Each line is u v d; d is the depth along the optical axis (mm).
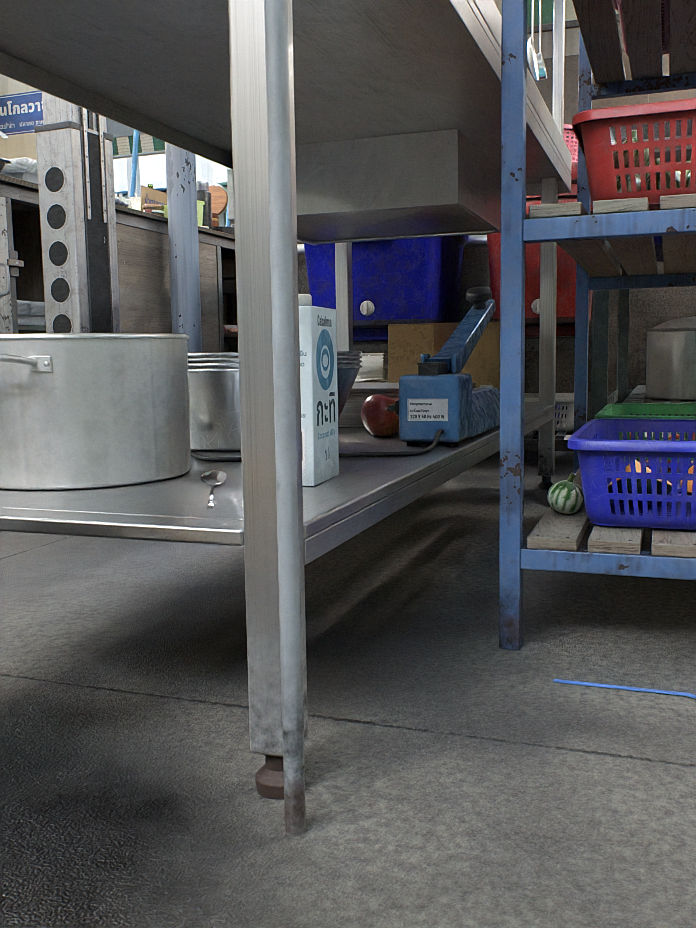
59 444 918
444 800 714
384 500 928
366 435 1502
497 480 2492
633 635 1119
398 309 2691
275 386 629
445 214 1914
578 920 561
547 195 2225
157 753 807
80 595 1351
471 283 3377
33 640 1138
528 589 1344
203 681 984
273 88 603
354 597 1315
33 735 850
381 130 1729
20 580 1449
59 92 1371
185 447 1029
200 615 1236
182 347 1016
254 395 685
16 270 2852
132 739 838
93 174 2201
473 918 565
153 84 1415
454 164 1732
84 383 917
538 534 1061
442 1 1100
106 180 2245
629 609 1232
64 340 907
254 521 698
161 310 3708
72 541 1752
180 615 1238
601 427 1381
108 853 645
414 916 567
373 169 1788
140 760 794
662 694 926
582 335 1843
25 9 1104
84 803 719
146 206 4043
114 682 986
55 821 691
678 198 953
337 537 798
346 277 2427
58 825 685
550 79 5197
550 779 746
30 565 1553
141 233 3554
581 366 1851
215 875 616
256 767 777
